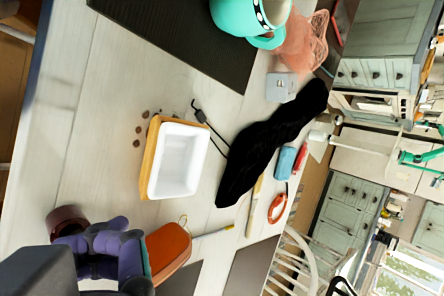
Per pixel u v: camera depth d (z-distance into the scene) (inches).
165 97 12.72
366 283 146.95
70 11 8.65
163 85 12.42
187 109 14.12
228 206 19.40
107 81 10.29
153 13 10.86
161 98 12.56
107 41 9.84
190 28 12.55
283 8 12.63
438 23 52.02
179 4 11.71
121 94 10.91
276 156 25.08
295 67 20.55
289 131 23.77
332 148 142.94
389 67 60.26
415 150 116.21
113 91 10.60
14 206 9.08
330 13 24.69
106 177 11.53
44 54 8.45
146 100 11.94
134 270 3.27
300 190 119.81
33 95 8.64
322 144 124.12
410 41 53.08
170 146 12.84
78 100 9.69
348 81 78.58
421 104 98.03
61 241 4.09
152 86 11.96
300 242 37.85
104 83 10.22
